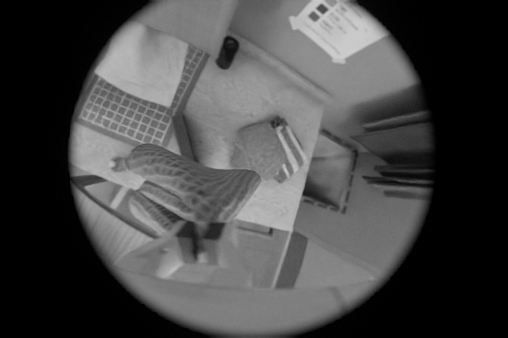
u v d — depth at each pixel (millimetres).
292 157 572
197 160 472
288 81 660
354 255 998
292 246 1563
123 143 428
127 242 408
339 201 1049
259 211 579
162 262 71
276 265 1571
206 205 94
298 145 576
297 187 648
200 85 522
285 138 557
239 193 166
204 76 528
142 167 139
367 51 434
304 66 593
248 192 189
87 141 388
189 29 195
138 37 385
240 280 52
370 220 917
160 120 468
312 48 504
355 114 759
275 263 1567
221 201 122
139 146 163
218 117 540
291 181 638
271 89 626
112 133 415
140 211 170
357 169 1135
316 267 1231
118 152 422
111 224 395
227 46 457
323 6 358
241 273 55
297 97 673
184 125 470
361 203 1014
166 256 73
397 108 602
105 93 409
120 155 424
